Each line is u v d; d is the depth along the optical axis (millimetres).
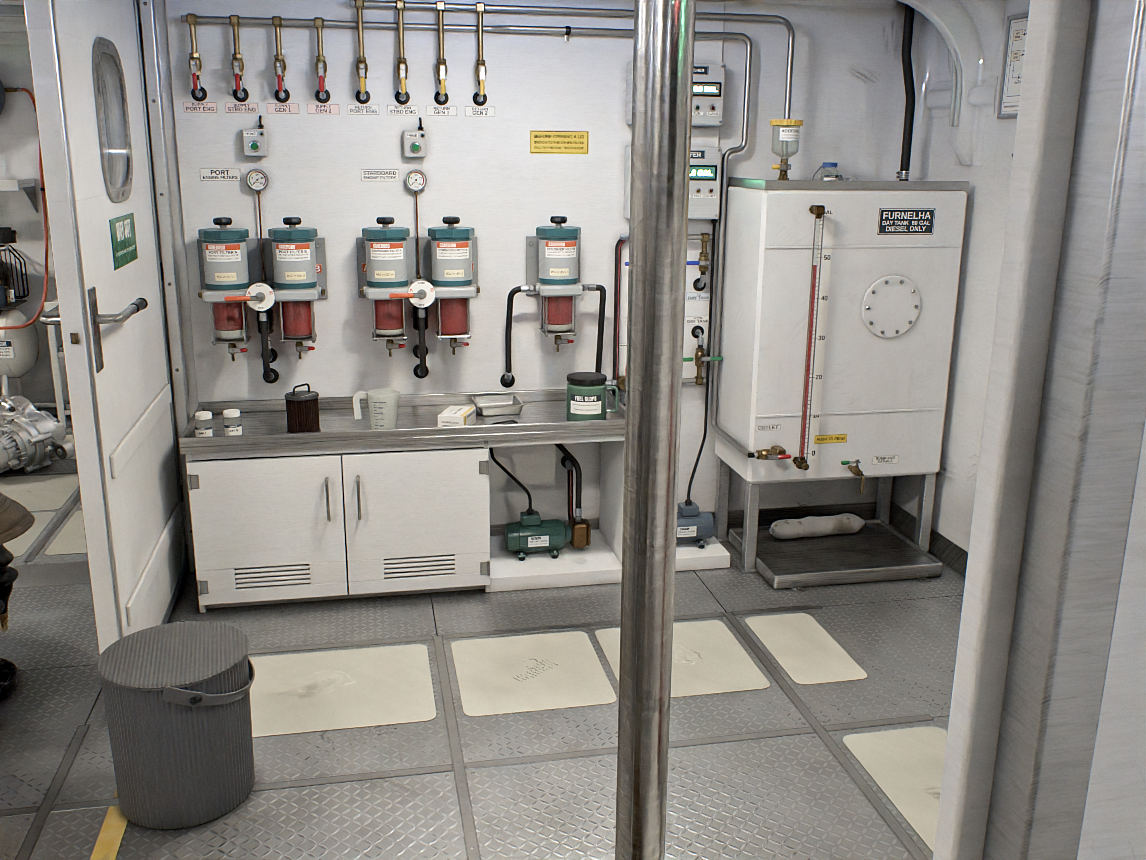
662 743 940
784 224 3351
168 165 3297
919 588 3524
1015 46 3215
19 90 5295
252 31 3236
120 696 2173
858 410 3572
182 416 3453
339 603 3365
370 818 2293
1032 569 453
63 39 2320
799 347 3469
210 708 2214
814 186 3343
